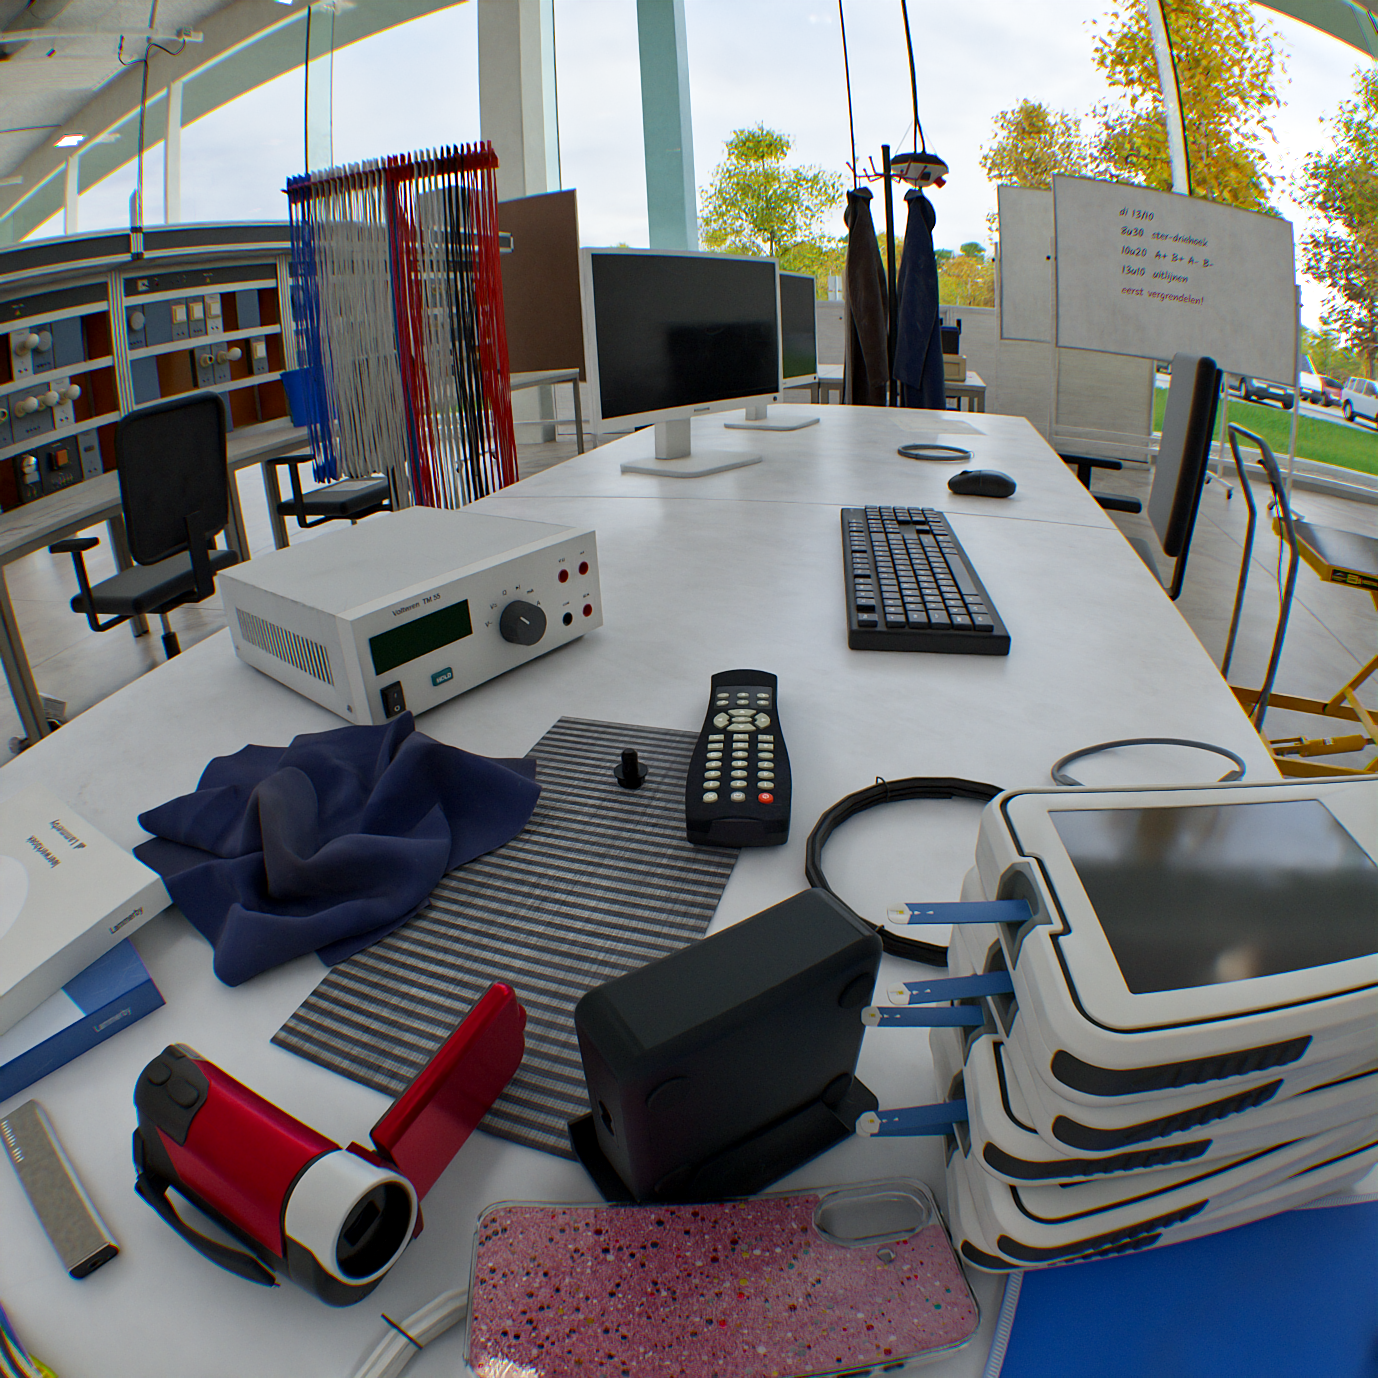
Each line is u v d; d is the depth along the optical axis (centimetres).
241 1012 31.5
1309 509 463.6
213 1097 21.0
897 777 47.8
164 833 42.8
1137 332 415.1
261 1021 31.2
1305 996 13.2
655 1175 21.8
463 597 57.7
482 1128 26.6
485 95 566.1
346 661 53.0
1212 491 493.4
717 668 63.4
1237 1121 15.5
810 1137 25.1
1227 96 1075.1
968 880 23.7
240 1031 30.5
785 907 23.8
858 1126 24.0
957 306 549.8
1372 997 12.4
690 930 36.7
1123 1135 14.6
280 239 297.2
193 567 207.9
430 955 35.5
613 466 147.8
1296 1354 11.4
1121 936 16.6
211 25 622.7
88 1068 26.8
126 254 219.0
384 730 53.4
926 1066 28.4
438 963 35.0
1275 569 324.1
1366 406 1683.4
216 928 36.1
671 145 725.6
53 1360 12.4
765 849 42.3
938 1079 26.3
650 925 37.2
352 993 33.0
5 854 35.7
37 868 34.8
